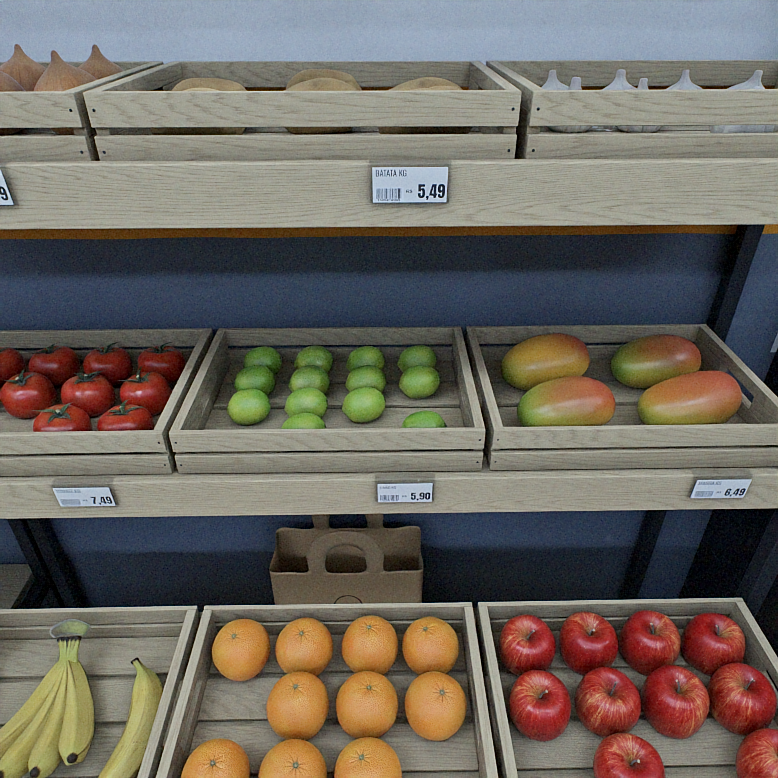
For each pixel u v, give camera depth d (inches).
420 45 29.70
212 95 20.52
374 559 40.49
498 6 28.88
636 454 29.43
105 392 32.69
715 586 46.95
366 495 29.23
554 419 30.10
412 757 29.05
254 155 21.60
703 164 21.06
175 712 28.61
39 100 20.53
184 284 36.30
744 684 29.83
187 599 52.04
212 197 21.38
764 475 28.99
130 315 37.35
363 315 37.63
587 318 38.01
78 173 20.86
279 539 45.03
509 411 33.56
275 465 29.42
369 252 35.41
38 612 33.22
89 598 51.74
